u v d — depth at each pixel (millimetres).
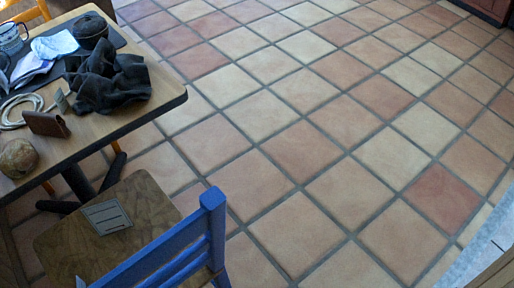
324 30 2461
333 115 1896
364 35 2428
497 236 1383
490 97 1992
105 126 828
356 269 1337
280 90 2036
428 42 2384
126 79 887
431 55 2269
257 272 1345
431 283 1276
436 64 2202
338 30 2461
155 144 1793
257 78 2115
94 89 808
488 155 1688
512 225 1411
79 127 829
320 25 2508
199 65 2212
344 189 1587
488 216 1454
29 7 1662
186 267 754
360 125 1844
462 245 1374
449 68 2176
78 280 818
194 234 600
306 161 1696
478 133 1792
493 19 2559
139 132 1845
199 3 2776
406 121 1858
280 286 1306
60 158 765
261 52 2289
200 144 1780
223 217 618
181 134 1829
